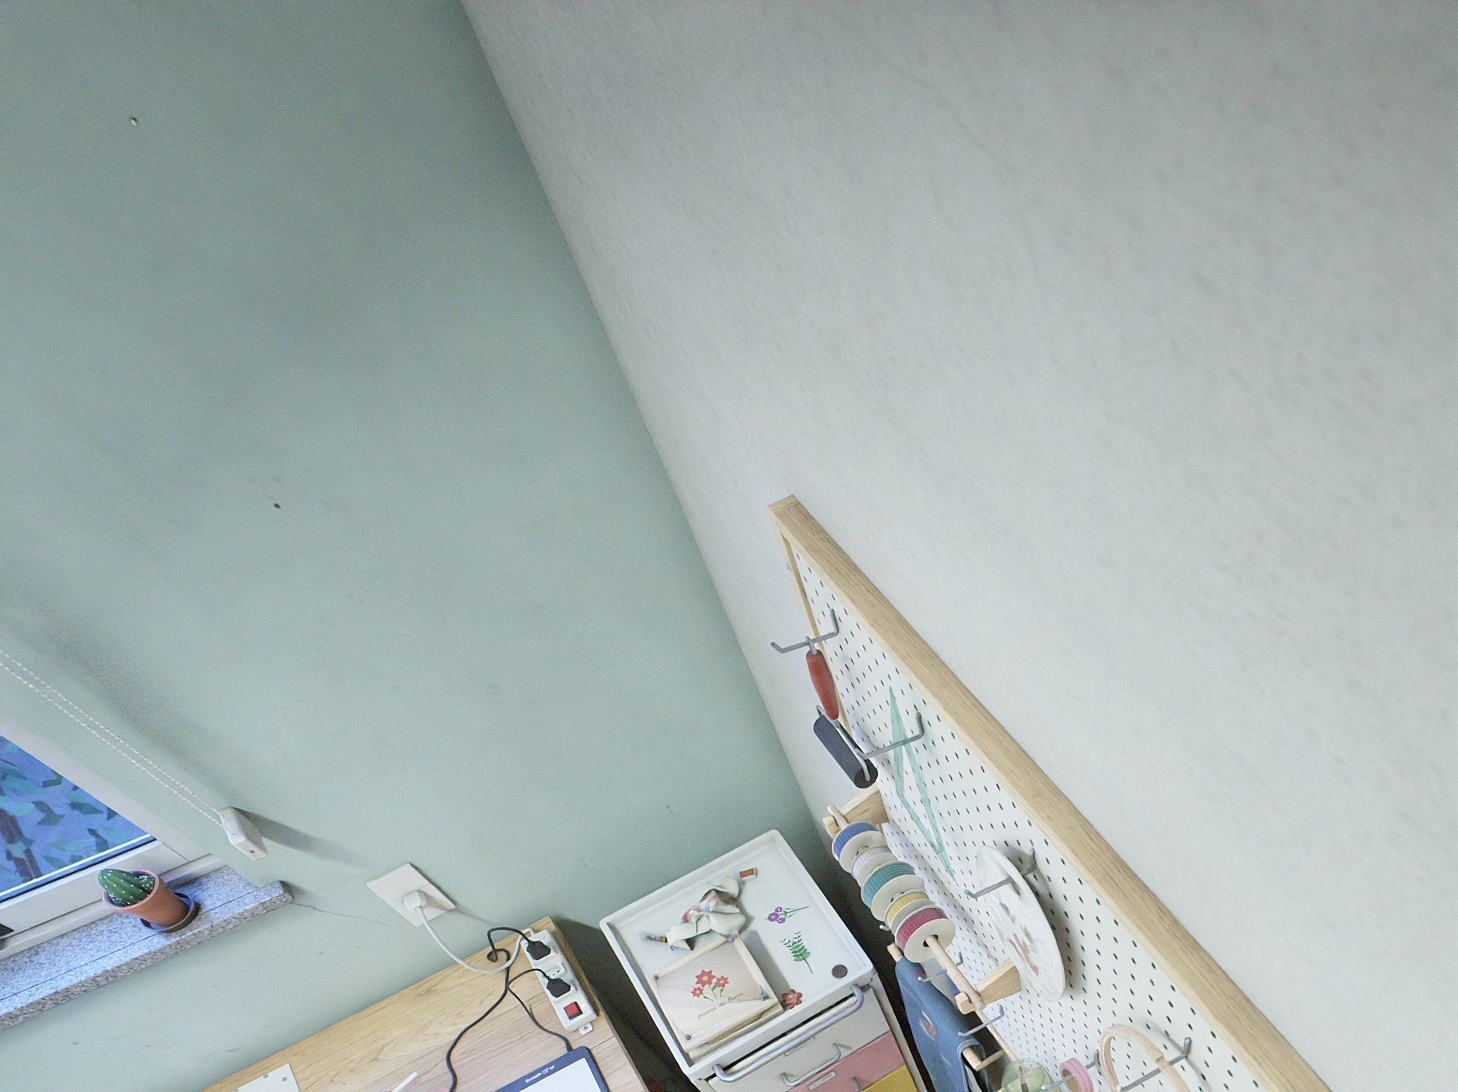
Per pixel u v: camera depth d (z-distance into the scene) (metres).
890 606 0.848
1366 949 0.509
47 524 1.074
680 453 1.227
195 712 1.270
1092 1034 0.985
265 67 0.934
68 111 0.893
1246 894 0.588
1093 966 0.855
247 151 0.963
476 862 1.663
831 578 0.866
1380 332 0.307
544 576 1.379
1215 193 0.333
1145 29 0.324
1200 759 0.546
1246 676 0.466
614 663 1.535
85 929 1.459
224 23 0.904
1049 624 0.613
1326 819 0.475
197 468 1.102
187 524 1.132
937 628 0.787
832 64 0.487
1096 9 0.337
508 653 1.430
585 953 1.967
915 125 0.455
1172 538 0.455
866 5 0.441
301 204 1.004
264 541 1.179
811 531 0.895
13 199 0.911
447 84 1.001
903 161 0.478
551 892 1.802
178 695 1.247
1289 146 0.301
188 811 1.353
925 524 0.692
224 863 1.501
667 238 0.829
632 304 1.036
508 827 1.647
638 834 1.817
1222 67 0.307
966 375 0.533
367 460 1.175
